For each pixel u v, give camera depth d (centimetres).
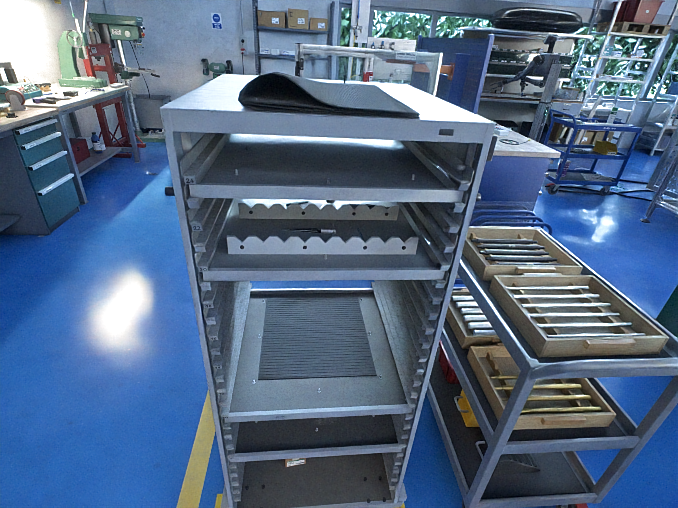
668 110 713.6
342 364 117.9
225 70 590.5
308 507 123.7
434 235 87.7
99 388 181.8
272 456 108.1
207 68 594.5
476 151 70.7
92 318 224.3
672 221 418.9
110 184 411.4
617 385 204.0
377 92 82.9
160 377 189.8
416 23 819.3
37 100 317.9
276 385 109.6
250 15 580.1
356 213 104.4
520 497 133.4
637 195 491.5
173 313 232.7
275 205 100.7
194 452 157.3
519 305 111.3
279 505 123.6
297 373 113.6
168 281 261.6
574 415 118.0
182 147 68.7
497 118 680.8
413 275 80.4
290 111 60.5
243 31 590.0
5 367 189.2
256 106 61.2
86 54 402.7
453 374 171.8
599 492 130.7
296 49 207.3
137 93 621.5
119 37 507.6
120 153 494.7
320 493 127.7
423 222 95.2
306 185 68.6
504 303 118.5
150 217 346.9
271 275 76.6
